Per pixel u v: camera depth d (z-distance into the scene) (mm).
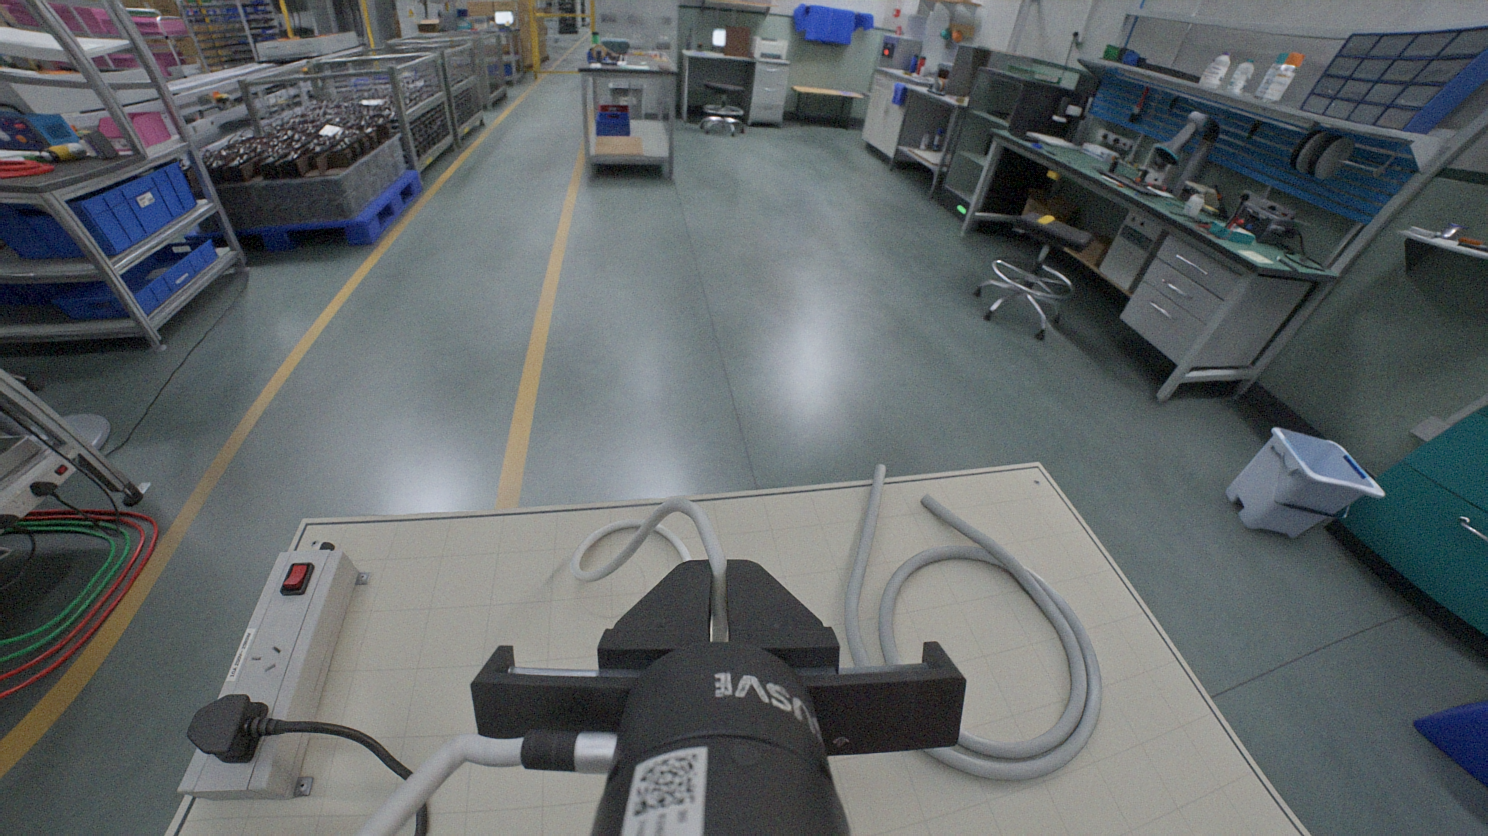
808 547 457
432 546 418
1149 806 299
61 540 1133
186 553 1176
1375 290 1712
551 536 440
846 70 6000
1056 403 2099
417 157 3621
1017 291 2638
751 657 131
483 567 409
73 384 1608
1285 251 1925
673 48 5181
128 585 1066
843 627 400
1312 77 1833
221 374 1751
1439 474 1301
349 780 275
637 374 1984
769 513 483
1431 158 1475
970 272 3075
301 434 1568
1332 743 1044
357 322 2096
